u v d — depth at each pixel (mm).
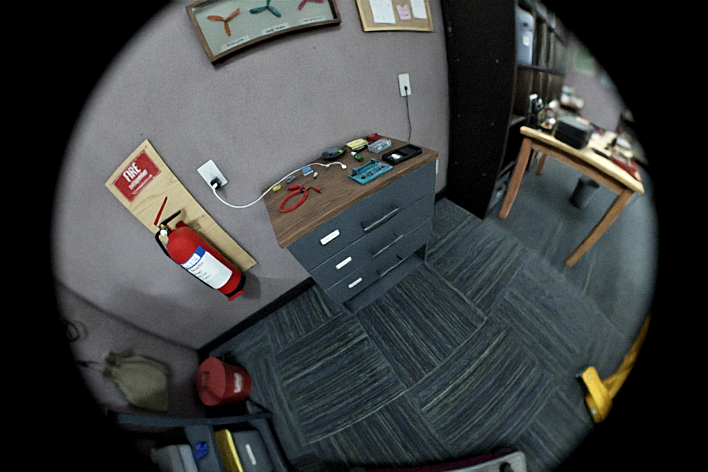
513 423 439
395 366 815
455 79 729
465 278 1007
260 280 994
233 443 425
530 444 329
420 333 891
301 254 509
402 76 673
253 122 534
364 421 663
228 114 468
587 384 317
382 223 622
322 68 521
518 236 1052
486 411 532
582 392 342
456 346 789
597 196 947
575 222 921
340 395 775
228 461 356
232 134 518
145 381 444
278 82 486
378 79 646
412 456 495
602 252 685
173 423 275
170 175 451
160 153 395
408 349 855
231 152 555
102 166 259
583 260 740
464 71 652
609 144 399
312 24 366
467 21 417
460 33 495
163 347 730
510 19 274
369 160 609
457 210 1364
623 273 514
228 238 734
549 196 1163
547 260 867
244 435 516
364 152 666
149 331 684
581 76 1106
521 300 801
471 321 842
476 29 422
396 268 1103
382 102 732
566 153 528
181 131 404
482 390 605
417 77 711
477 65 571
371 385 780
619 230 671
